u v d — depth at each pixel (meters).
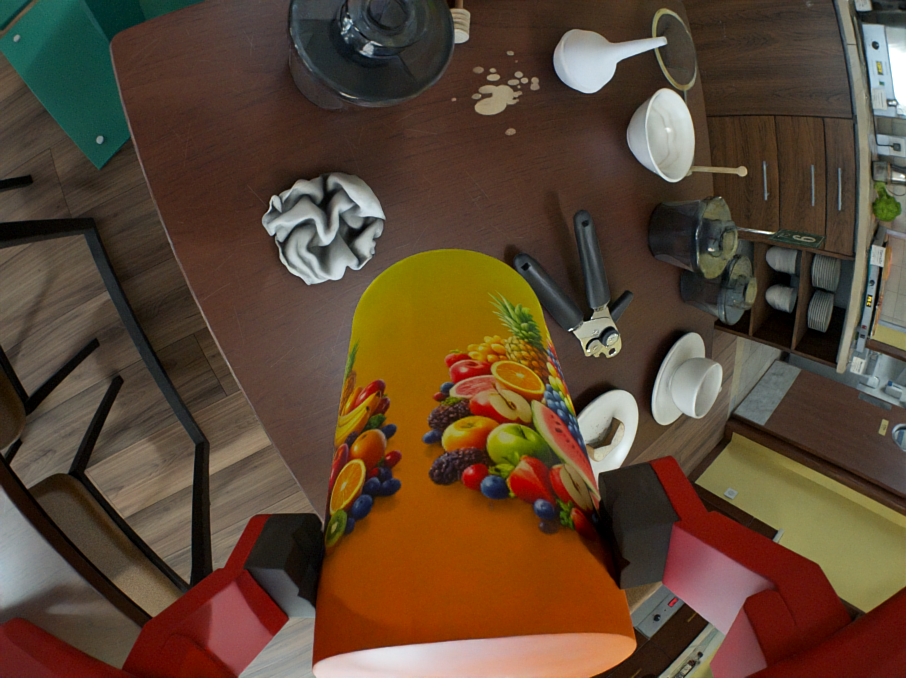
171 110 0.214
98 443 0.830
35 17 0.425
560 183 0.392
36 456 0.733
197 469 0.841
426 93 0.299
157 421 0.906
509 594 0.053
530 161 0.367
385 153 0.300
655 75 0.418
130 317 0.788
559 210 0.401
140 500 0.922
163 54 0.196
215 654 0.056
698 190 0.523
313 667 0.058
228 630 0.060
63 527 0.456
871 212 1.068
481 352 0.099
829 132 1.010
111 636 0.275
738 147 1.403
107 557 0.507
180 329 0.885
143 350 0.822
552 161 0.379
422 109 0.302
